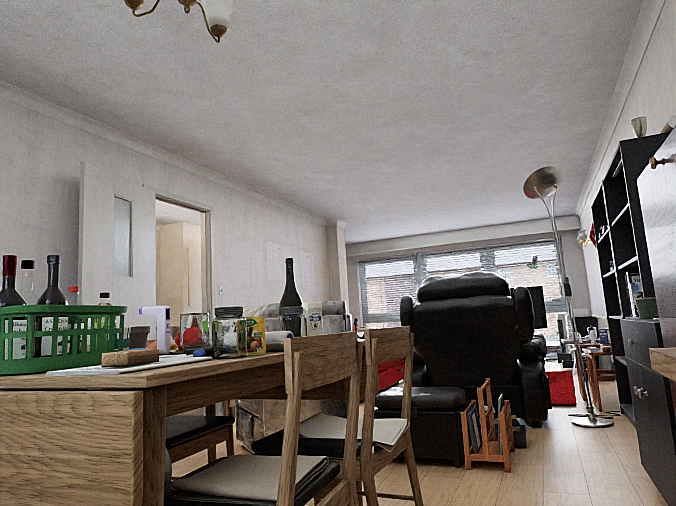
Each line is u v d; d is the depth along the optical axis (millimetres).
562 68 3142
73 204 3320
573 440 3014
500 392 3489
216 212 4823
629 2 2502
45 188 3141
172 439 1673
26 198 3014
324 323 3065
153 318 3764
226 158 4410
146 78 2956
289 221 6256
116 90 3078
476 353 3482
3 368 1037
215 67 2880
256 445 1525
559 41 2825
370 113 3644
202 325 1448
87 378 896
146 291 3709
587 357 4193
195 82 3038
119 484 802
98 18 2376
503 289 3463
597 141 4555
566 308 8180
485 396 3520
